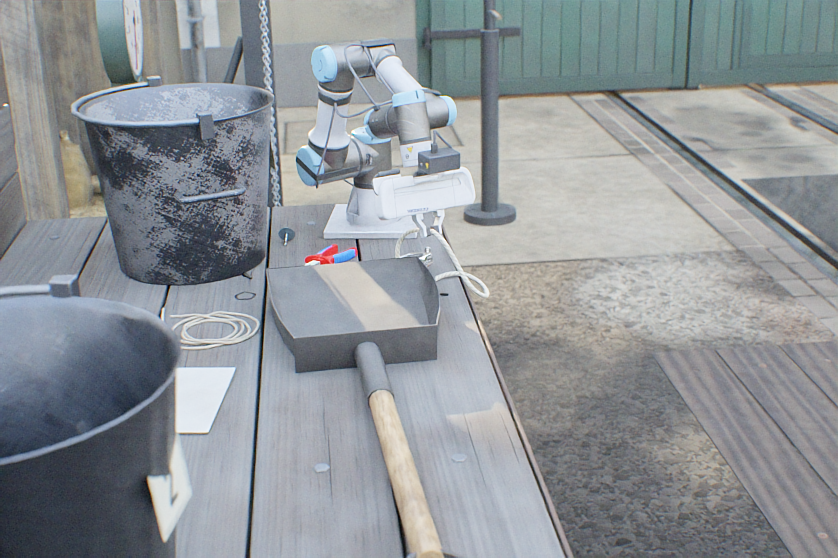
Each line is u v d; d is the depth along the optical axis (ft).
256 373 6.086
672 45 24.263
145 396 4.101
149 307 7.003
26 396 4.266
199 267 7.296
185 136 6.880
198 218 7.145
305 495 4.920
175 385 3.675
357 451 5.268
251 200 7.363
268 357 6.269
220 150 7.020
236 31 23.477
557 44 24.007
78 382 4.248
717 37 24.299
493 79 15.765
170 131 6.849
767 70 24.635
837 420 10.584
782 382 11.358
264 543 4.585
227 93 7.943
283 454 5.259
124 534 3.461
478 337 6.451
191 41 23.085
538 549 4.497
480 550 4.502
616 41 24.110
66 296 4.187
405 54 23.939
